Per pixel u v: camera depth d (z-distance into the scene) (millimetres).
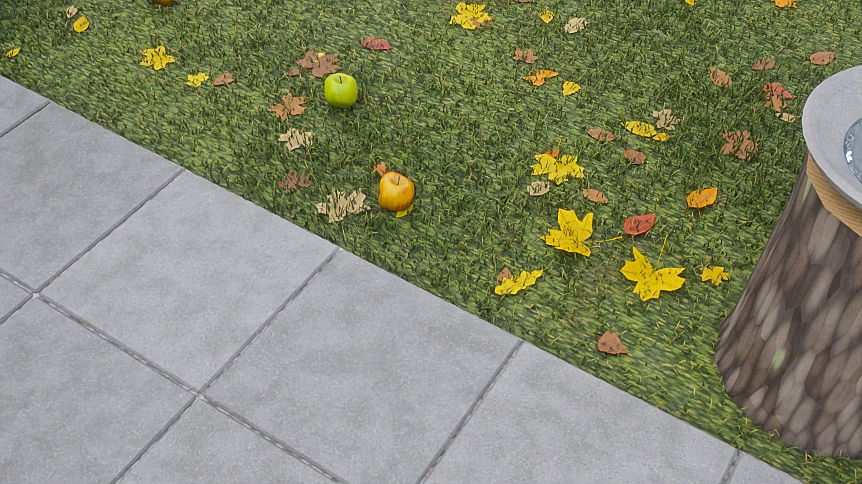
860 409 1273
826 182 1147
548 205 1680
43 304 1483
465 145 1785
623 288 1552
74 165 1699
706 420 1384
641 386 1423
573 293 1531
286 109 1848
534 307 1524
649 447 1319
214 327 1456
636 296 1541
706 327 1499
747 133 1808
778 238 1262
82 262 1543
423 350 1429
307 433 1331
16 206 1628
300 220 1650
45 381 1387
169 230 1593
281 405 1361
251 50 1980
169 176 1681
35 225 1598
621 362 1452
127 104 1859
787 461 1339
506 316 1511
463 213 1665
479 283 1557
